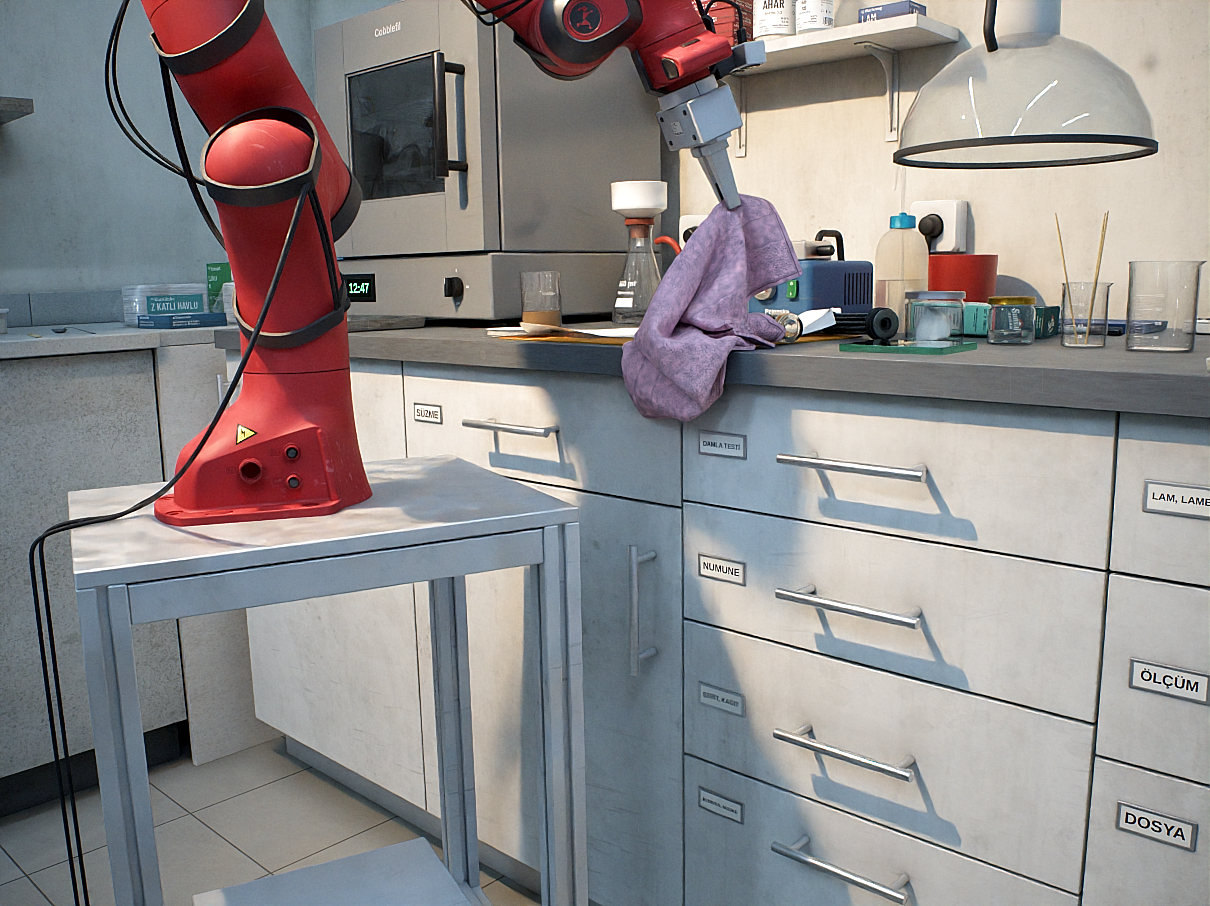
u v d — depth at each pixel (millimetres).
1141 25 1503
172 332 2026
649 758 1379
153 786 2067
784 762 1226
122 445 1985
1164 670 917
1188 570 894
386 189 2143
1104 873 979
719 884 1324
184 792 2042
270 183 948
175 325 2104
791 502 1170
